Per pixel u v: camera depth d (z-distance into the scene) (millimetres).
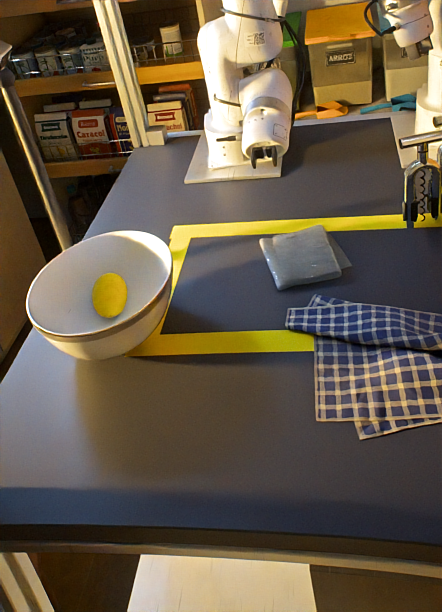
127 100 1316
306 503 606
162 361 797
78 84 1983
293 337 793
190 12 2269
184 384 758
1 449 726
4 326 2056
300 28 2253
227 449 671
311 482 623
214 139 1186
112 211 1148
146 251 895
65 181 2427
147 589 1194
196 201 1127
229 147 1179
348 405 689
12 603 750
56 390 788
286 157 1214
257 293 878
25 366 835
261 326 820
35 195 2864
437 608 893
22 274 2180
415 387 686
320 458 644
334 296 846
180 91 2180
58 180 2371
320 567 902
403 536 567
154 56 2106
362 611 932
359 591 908
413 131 1199
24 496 668
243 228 1024
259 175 1155
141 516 624
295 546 594
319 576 905
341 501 602
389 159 1140
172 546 648
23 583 781
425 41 923
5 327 2061
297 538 586
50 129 2140
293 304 846
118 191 1211
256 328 819
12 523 646
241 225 1033
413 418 664
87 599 1425
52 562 1508
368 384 703
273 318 829
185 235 1036
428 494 595
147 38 2179
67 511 644
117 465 679
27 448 720
